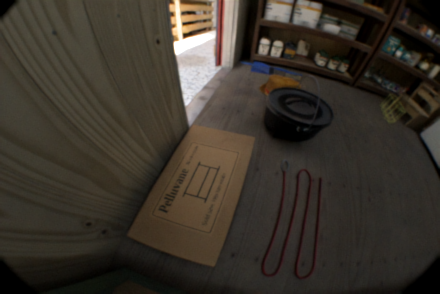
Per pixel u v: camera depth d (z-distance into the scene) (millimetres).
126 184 403
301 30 1034
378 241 361
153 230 369
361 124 872
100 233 302
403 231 359
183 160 543
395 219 412
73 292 100
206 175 505
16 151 116
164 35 341
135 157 421
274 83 967
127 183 407
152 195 446
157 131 504
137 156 430
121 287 226
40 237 137
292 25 1021
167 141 599
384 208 462
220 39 1128
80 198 243
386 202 481
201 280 330
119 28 209
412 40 744
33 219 134
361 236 395
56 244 167
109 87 259
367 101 1130
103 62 220
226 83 1128
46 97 146
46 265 126
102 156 295
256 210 510
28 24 71
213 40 2332
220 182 489
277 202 530
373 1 651
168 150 631
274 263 370
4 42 57
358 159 665
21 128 120
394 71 1183
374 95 1262
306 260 365
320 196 529
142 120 407
